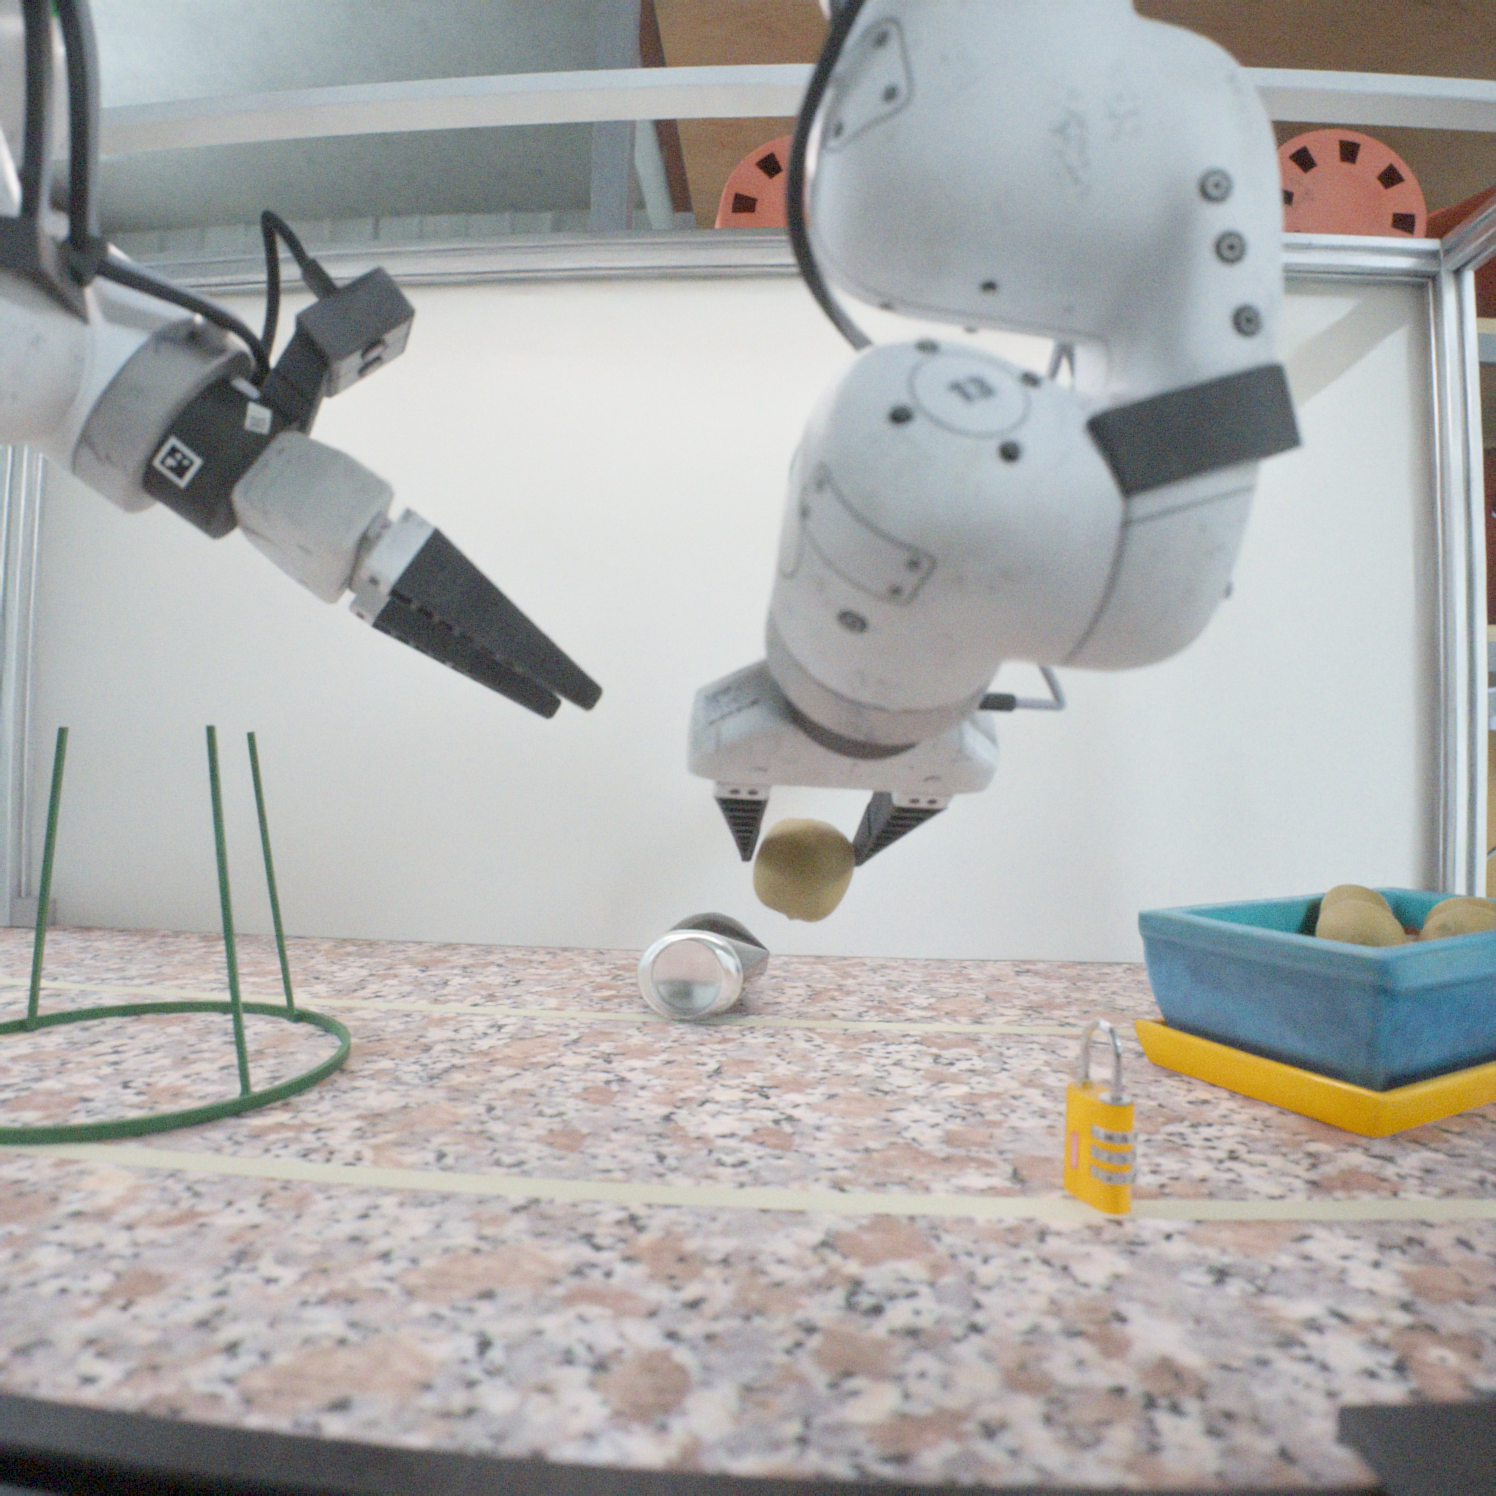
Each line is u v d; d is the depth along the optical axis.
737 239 0.833
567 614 0.864
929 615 0.242
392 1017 0.609
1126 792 0.831
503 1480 0.160
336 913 0.872
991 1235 0.335
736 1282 0.302
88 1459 0.157
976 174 0.222
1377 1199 0.358
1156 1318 0.281
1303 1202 0.358
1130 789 0.831
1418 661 0.817
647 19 2.955
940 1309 0.287
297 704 0.879
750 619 0.854
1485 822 0.782
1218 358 0.226
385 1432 0.225
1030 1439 0.227
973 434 0.220
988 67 0.216
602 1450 0.222
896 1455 0.222
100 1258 0.297
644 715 0.858
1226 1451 0.221
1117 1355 0.262
